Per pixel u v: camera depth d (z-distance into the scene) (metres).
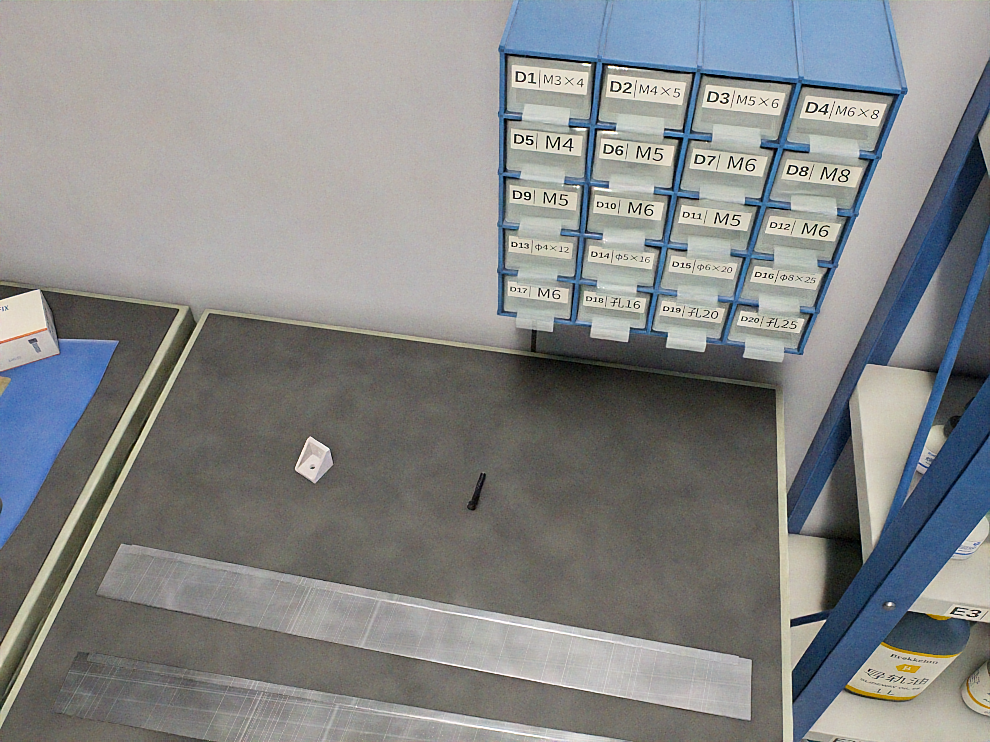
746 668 0.852
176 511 0.961
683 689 0.839
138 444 1.019
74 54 0.892
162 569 0.915
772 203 0.693
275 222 1.023
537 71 0.643
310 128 0.913
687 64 0.620
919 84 0.763
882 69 0.618
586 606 0.894
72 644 0.867
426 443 1.018
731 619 0.886
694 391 1.066
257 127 0.923
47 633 0.874
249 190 0.992
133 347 1.107
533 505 0.968
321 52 0.843
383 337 1.119
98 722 0.820
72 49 0.888
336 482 0.985
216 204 1.017
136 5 0.837
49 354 1.091
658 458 1.006
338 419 1.039
